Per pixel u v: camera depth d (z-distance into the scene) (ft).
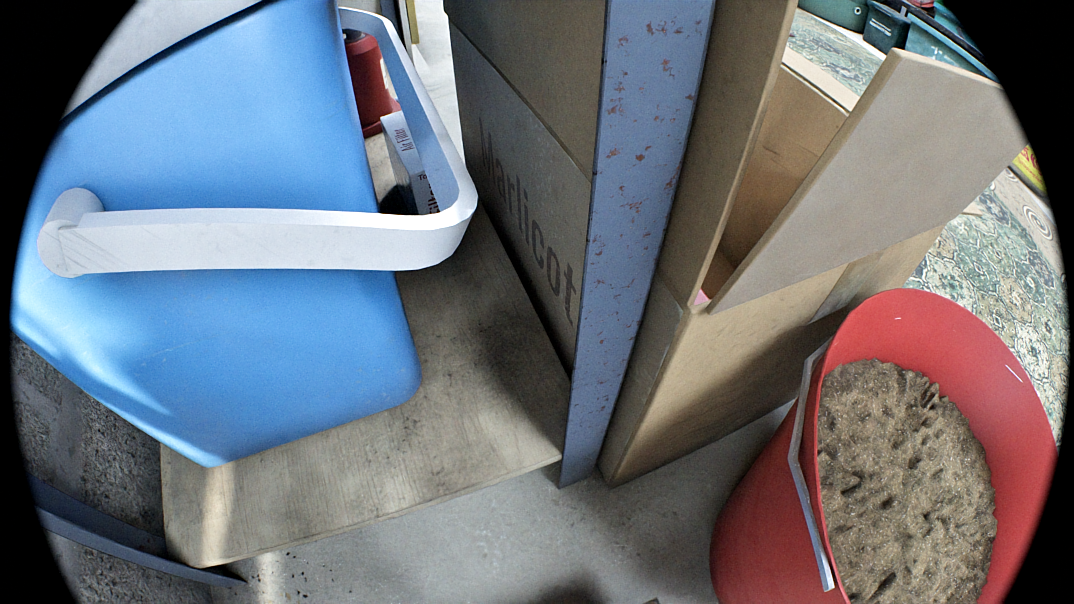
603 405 0.995
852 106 1.119
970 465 0.832
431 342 1.370
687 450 1.450
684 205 0.559
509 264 1.531
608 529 1.388
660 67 0.372
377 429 1.221
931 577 0.687
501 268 1.521
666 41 0.348
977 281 1.971
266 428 1.066
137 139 0.387
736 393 1.128
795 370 1.235
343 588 1.265
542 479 1.480
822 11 4.821
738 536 1.022
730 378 0.996
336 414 1.148
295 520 1.071
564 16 0.641
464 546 1.360
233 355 0.803
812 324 0.954
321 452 1.180
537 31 0.758
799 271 0.634
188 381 0.795
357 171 0.701
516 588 1.289
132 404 0.754
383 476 1.150
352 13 1.345
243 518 1.061
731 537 1.088
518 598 1.272
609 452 1.310
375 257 0.643
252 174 0.533
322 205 0.649
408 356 1.135
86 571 0.640
